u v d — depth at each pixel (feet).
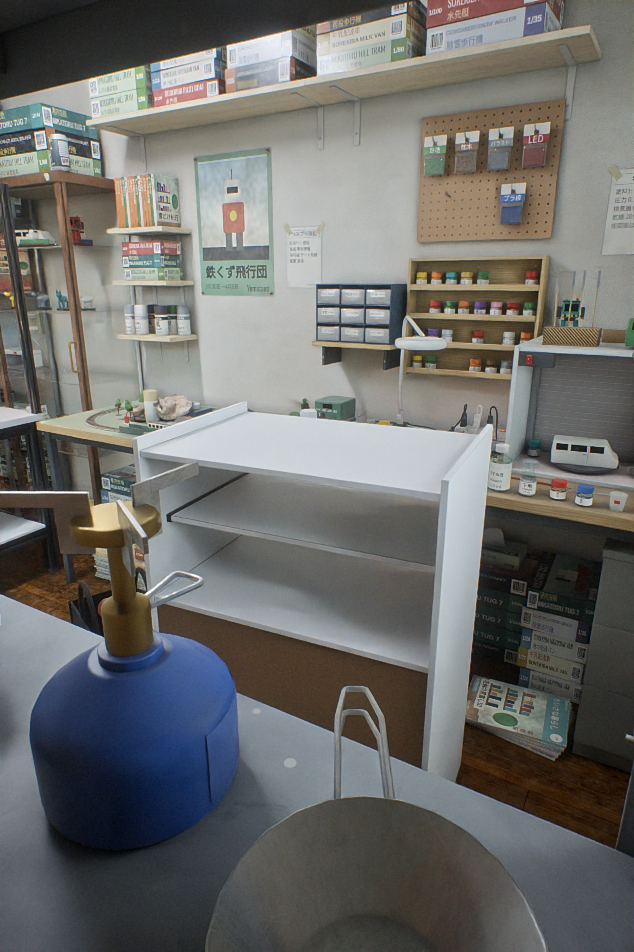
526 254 6.024
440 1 5.184
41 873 0.956
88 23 1.079
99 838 0.968
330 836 0.856
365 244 6.846
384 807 0.864
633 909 0.900
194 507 4.198
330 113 6.639
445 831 0.831
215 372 8.474
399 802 0.863
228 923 0.727
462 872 0.806
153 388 9.178
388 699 3.499
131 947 0.850
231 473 4.746
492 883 0.774
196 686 1.040
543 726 5.507
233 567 4.454
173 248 7.964
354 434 4.118
